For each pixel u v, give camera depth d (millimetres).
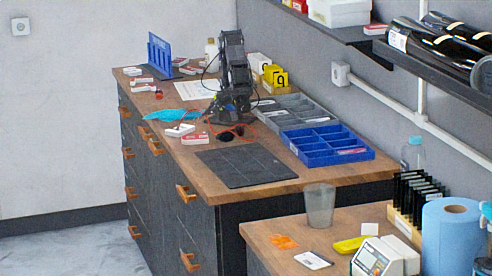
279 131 3931
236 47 3903
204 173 3588
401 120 3566
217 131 4022
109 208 5496
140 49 5292
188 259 3766
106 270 4960
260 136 3944
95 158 5397
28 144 5271
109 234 5363
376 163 3615
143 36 5276
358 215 3238
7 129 5216
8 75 5136
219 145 3863
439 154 3317
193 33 5348
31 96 5201
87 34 5190
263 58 4687
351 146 3782
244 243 3471
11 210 5349
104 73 5275
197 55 5390
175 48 5345
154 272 4708
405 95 3508
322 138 3843
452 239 2682
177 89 4606
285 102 4263
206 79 4745
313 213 3267
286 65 4701
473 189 3126
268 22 4876
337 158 3609
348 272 2864
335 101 4158
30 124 5243
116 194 5491
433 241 2715
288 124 4026
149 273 4911
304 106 4204
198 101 4418
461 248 2687
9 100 5175
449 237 2683
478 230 2686
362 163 3620
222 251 3456
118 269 4966
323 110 4126
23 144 5263
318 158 3590
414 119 3421
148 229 4712
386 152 3728
